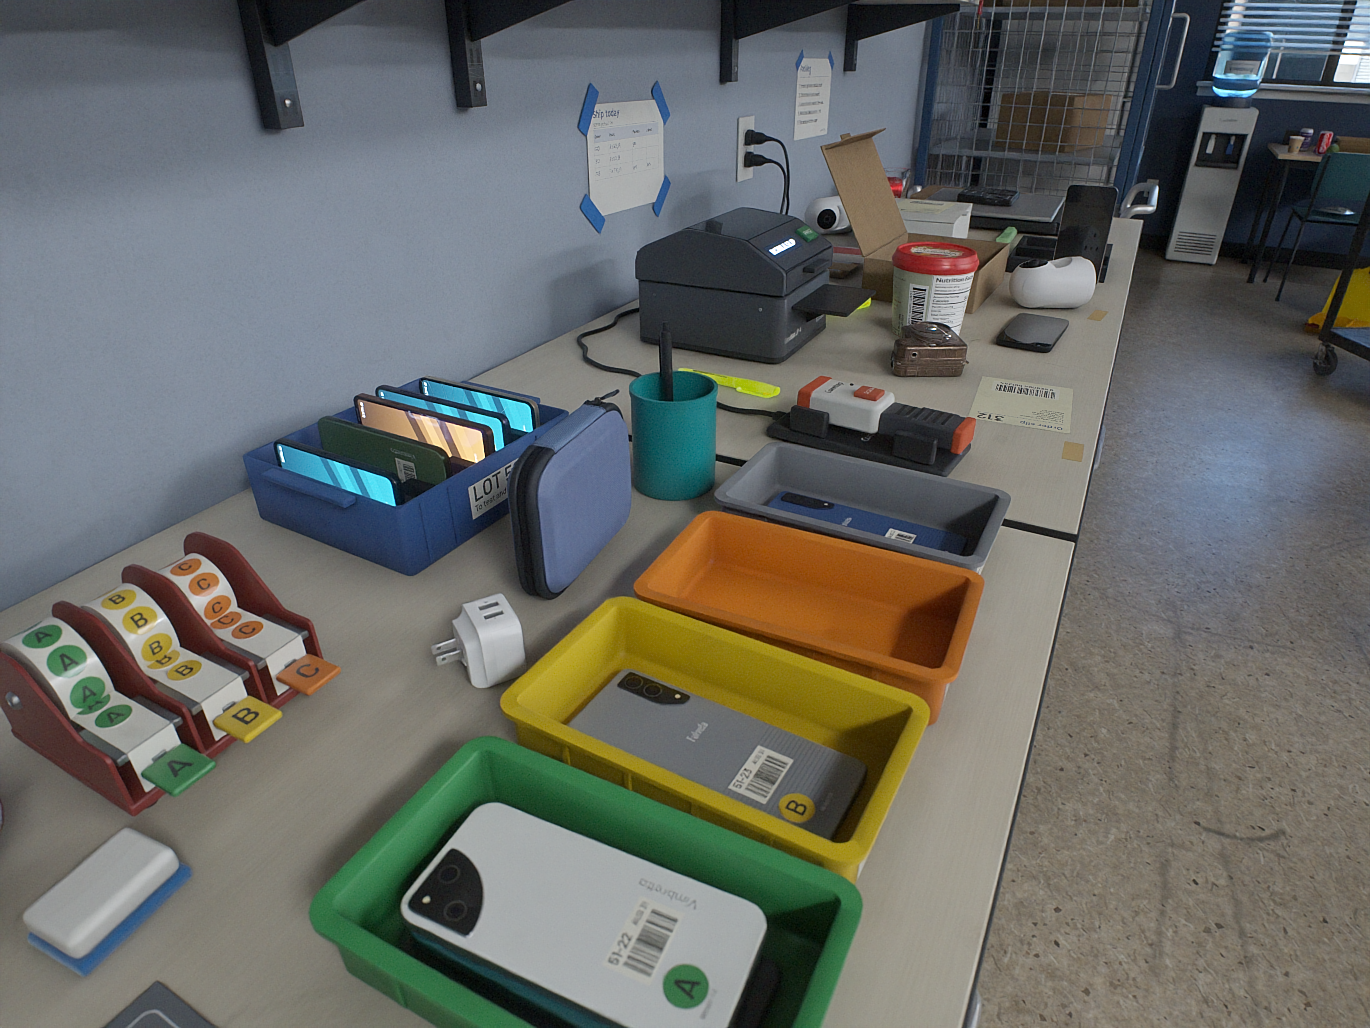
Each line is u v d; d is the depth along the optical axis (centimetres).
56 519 64.5
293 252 77.9
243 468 78.6
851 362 105.8
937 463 77.5
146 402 68.8
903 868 41.3
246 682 49.5
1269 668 188.8
